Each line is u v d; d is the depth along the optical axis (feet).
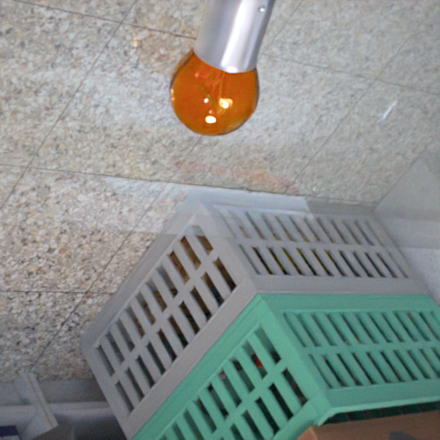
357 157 7.396
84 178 6.221
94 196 6.382
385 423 6.299
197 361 6.615
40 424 7.196
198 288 6.679
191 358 6.661
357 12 6.273
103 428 7.828
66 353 7.494
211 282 7.173
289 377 7.286
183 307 7.343
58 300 6.983
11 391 7.369
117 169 6.301
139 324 7.421
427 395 6.485
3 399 7.272
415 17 6.562
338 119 6.966
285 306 6.373
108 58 5.611
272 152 6.892
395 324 6.924
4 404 7.243
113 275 7.066
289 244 6.936
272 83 6.388
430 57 6.942
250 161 6.852
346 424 6.088
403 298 7.223
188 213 6.781
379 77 6.841
